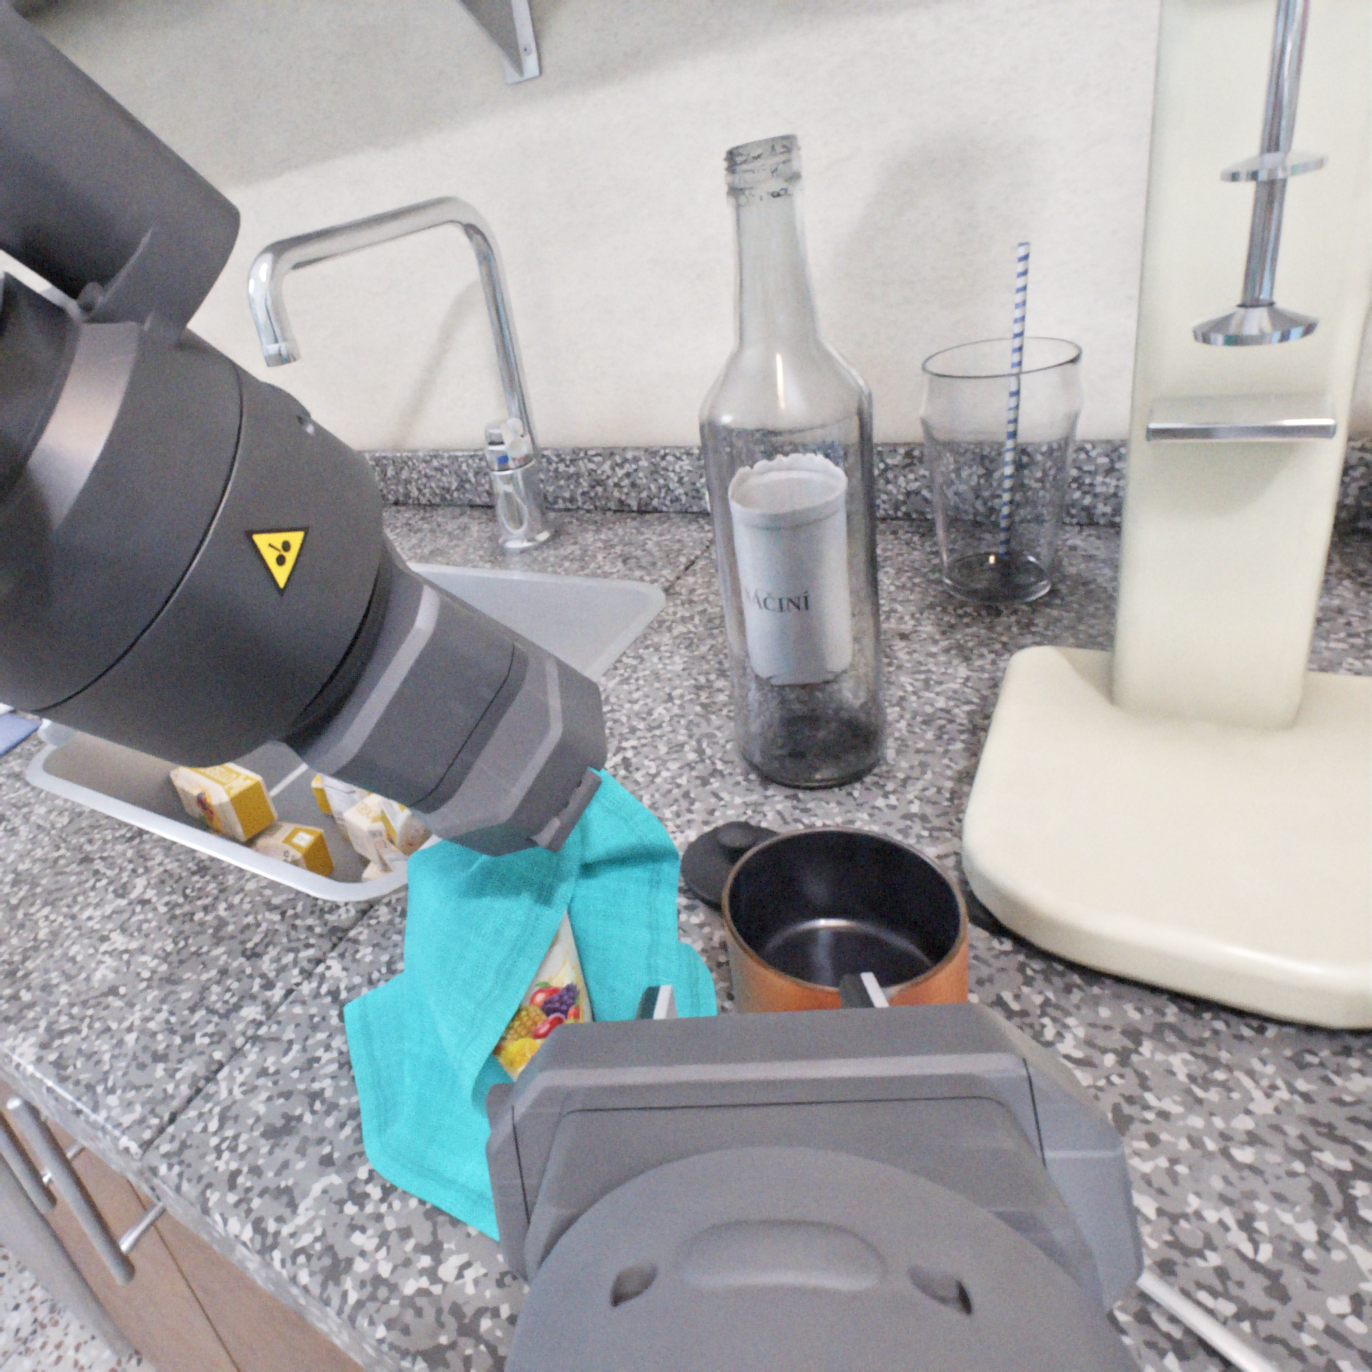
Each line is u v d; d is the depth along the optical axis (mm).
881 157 632
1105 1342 110
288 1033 404
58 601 160
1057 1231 135
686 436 812
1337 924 307
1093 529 646
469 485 963
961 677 528
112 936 487
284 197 945
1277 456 348
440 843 333
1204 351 346
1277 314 282
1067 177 580
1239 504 362
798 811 459
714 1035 198
